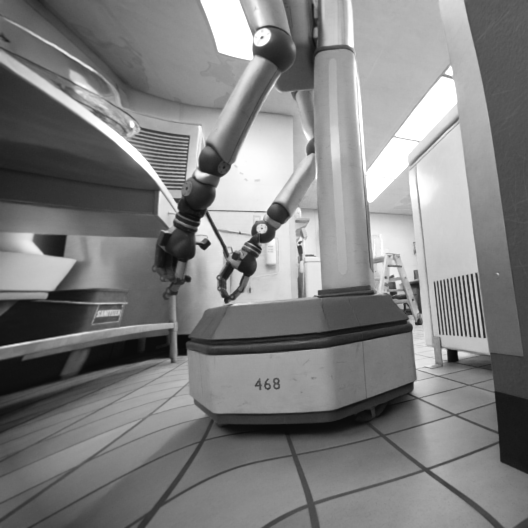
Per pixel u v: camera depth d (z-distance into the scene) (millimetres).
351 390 549
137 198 1264
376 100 3345
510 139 379
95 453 611
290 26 790
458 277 994
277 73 645
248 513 328
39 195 1182
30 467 666
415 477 377
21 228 1426
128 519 395
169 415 697
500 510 290
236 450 477
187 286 2022
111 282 1836
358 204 739
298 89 998
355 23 2297
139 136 2118
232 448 485
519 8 351
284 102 3182
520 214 367
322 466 421
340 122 761
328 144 750
